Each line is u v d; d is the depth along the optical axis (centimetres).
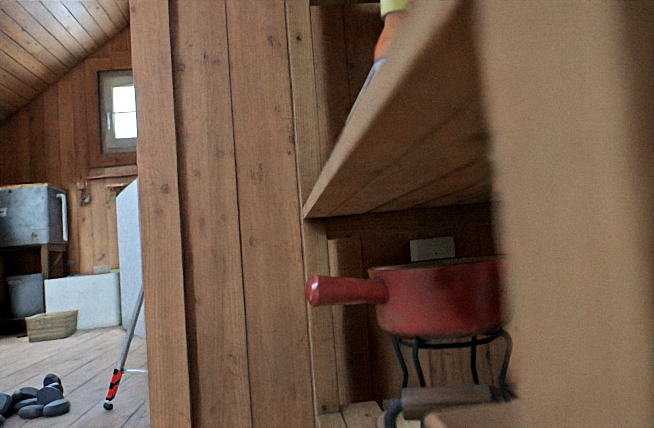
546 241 8.8
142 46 97.3
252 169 99.2
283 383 96.8
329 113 101.5
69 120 427.2
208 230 97.5
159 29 97.9
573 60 7.7
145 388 170.7
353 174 41.0
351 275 99.5
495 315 68.9
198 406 95.0
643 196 6.8
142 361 220.6
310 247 90.2
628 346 6.9
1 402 150.8
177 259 95.1
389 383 98.7
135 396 161.4
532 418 9.7
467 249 102.1
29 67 389.1
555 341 8.7
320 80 101.8
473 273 67.7
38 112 425.3
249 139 99.6
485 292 68.2
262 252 98.3
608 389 7.4
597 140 7.2
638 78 6.9
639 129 6.9
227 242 97.7
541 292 9.1
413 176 46.1
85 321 369.4
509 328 101.7
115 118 433.8
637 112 6.9
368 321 99.2
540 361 9.3
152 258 94.7
